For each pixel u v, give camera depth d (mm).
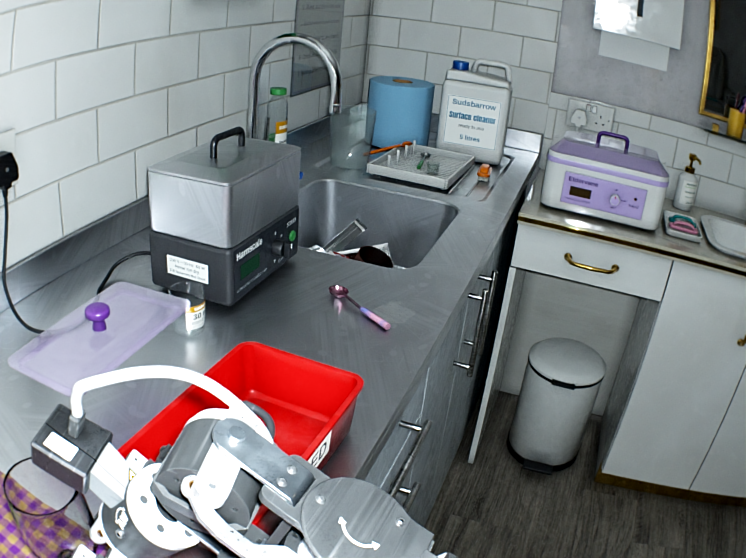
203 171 873
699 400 1619
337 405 721
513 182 1654
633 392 1686
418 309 996
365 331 924
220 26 1250
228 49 1304
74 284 961
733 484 1668
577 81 1858
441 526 1721
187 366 802
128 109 1054
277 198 992
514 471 1951
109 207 1073
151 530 336
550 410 1860
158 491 321
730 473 1659
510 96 1719
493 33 1885
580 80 1854
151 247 939
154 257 944
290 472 317
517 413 1990
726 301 1492
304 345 876
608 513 1779
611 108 1836
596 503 1821
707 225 1651
